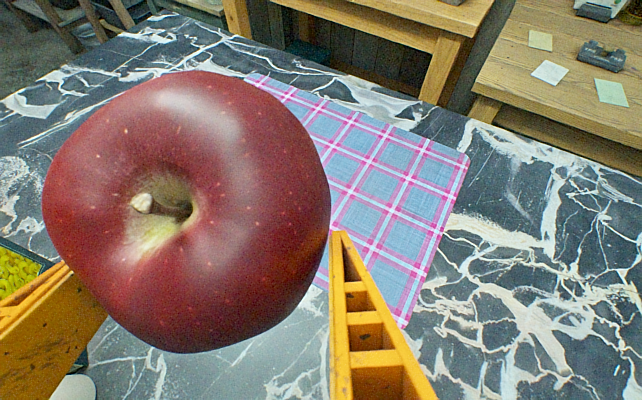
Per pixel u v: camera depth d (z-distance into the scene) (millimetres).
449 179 568
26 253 368
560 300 450
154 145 66
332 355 55
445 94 1439
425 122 654
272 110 74
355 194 544
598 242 504
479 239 502
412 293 449
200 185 67
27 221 503
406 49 1482
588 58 763
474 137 632
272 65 754
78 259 70
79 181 67
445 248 492
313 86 713
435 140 625
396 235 501
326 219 84
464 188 559
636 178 581
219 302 62
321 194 81
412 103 687
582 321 434
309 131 629
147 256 69
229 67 746
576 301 450
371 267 470
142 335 68
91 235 68
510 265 478
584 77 739
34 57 2027
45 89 686
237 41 810
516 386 388
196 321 63
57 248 71
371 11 873
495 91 718
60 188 67
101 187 68
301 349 407
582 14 894
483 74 736
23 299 78
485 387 387
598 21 892
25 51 2062
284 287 70
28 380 71
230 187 64
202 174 66
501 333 423
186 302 62
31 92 680
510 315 437
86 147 68
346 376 50
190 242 64
